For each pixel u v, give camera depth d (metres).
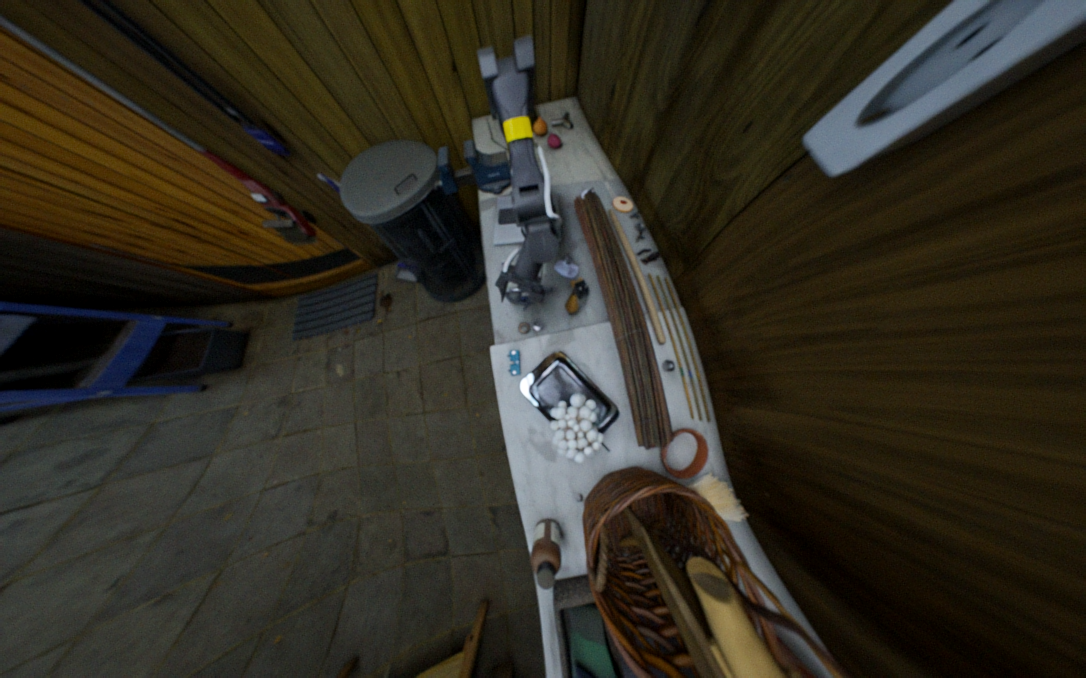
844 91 0.278
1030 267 0.226
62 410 1.715
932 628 0.337
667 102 0.476
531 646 1.174
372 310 1.761
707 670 0.274
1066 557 0.260
